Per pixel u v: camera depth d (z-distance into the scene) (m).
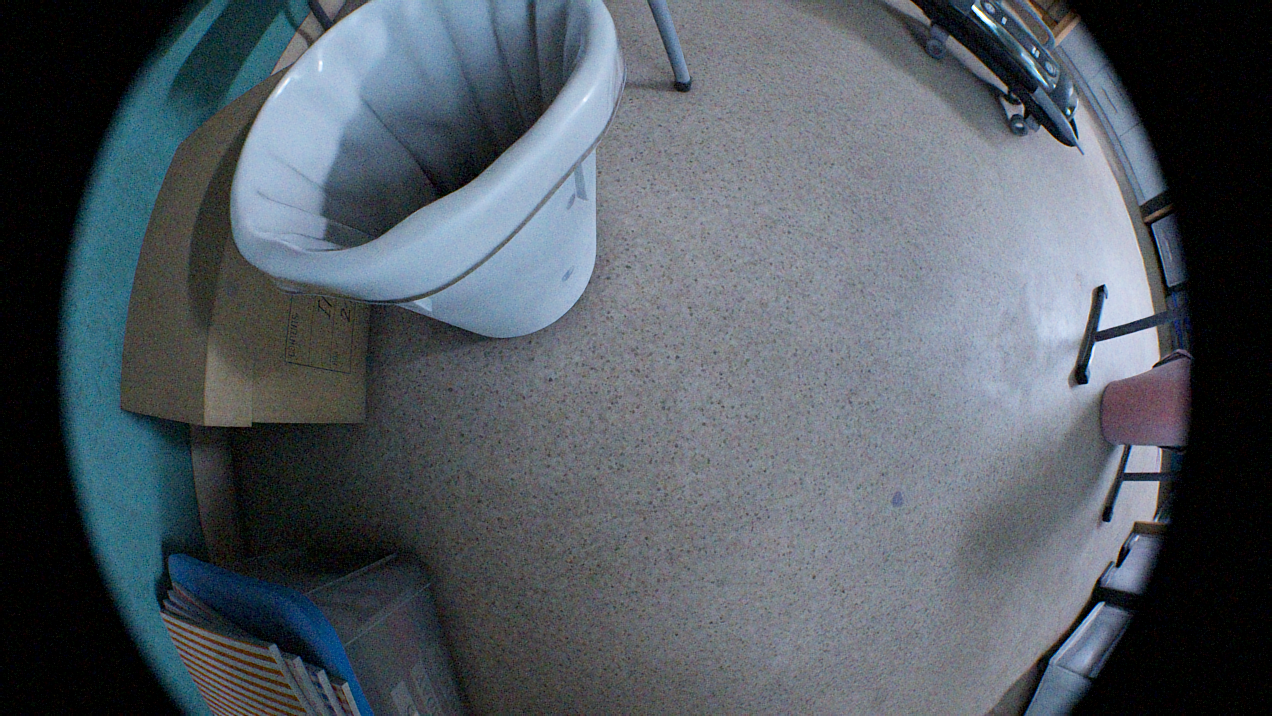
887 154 0.506
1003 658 0.375
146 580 0.166
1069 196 0.521
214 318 0.207
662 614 0.418
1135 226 0.542
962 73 0.557
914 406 0.451
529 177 0.165
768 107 0.514
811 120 0.512
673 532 0.433
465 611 0.416
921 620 0.406
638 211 0.486
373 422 0.449
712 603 0.419
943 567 0.417
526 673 0.404
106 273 0.166
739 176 0.494
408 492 0.437
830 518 0.433
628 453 0.445
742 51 0.533
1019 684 0.351
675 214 0.485
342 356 0.405
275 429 0.445
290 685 0.145
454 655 0.406
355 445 0.444
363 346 0.450
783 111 0.513
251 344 0.254
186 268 0.211
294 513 0.429
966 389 0.454
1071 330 0.469
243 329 0.244
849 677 0.396
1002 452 0.439
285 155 0.206
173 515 0.276
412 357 0.460
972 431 0.445
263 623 0.186
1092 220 0.516
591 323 0.466
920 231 0.487
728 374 0.458
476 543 0.429
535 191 0.178
